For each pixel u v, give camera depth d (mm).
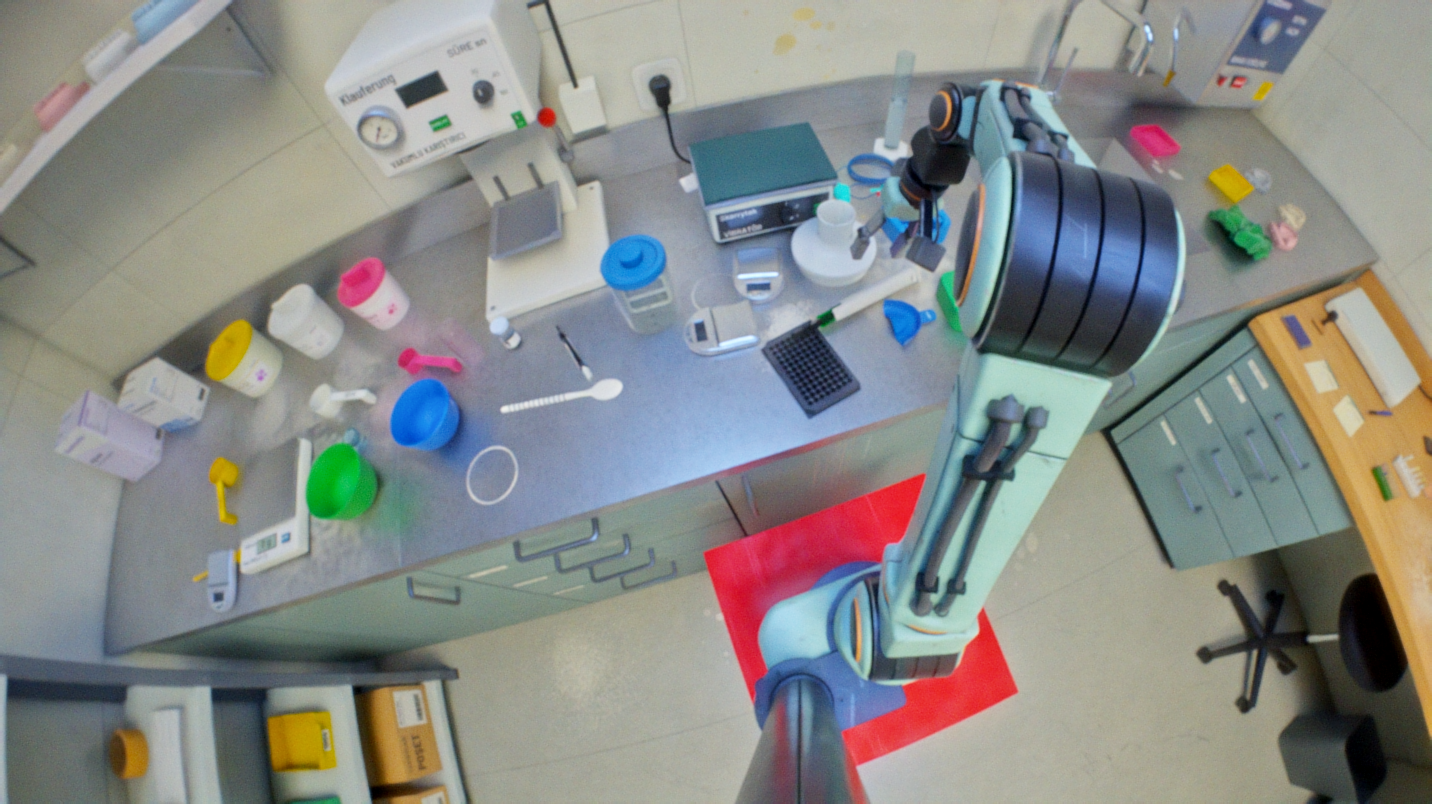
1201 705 1238
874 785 1197
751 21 656
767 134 724
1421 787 727
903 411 649
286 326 601
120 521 542
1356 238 871
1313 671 1243
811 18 678
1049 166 123
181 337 613
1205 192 872
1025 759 1212
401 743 962
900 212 431
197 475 592
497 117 441
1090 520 1493
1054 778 1185
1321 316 875
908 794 1185
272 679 647
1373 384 803
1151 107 1004
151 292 516
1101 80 906
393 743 950
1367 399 786
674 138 799
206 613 498
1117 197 116
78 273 386
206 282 581
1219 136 982
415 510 586
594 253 729
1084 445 1597
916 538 234
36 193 253
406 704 1047
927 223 392
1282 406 861
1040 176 120
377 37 348
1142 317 120
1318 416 766
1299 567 1334
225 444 618
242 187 501
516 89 425
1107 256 116
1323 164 921
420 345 692
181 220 468
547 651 1325
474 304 722
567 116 652
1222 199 868
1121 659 1315
